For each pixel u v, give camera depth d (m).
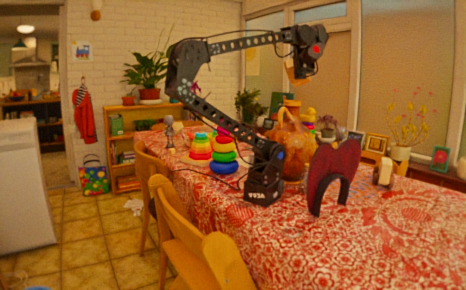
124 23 2.453
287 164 0.873
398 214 0.680
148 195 1.481
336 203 0.775
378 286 0.414
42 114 3.801
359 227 0.629
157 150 1.350
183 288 1.028
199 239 0.586
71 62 2.231
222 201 0.787
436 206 0.705
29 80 5.185
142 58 2.335
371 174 1.025
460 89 1.331
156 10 2.614
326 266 0.478
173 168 1.108
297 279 0.509
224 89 3.297
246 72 3.288
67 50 2.185
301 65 0.901
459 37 1.282
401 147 1.593
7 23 3.703
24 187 1.339
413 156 1.655
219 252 0.552
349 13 1.956
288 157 0.869
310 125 1.065
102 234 1.761
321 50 0.812
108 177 2.646
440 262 0.450
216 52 0.616
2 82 4.800
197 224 0.955
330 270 0.465
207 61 0.607
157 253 1.609
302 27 0.745
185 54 0.548
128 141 2.711
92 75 2.377
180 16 2.784
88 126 2.317
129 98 2.434
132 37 2.534
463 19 1.237
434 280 0.402
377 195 0.819
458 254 0.464
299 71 0.903
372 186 0.896
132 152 2.609
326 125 2.221
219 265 0.559
